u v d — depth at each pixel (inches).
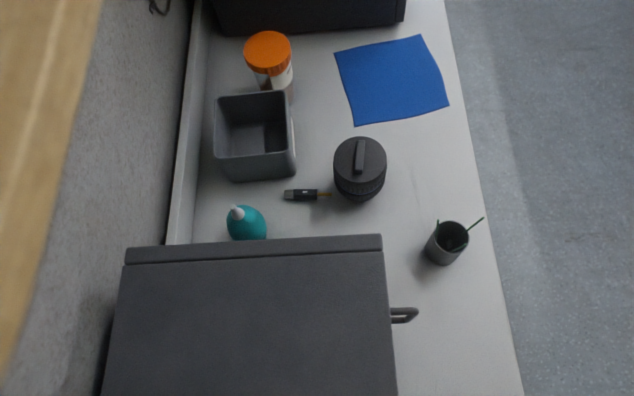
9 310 5.61
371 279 15.41
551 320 52.84
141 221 22.46
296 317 15.08
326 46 31.75
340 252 15.98
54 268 15.67
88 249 17.77
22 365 14.17
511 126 64.29
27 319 14.35
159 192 24.81
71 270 16.61
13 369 13.87
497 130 64.20
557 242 56.68
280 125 29.11
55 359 15.54
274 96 26.58
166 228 25.47
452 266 24.38
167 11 27.19
